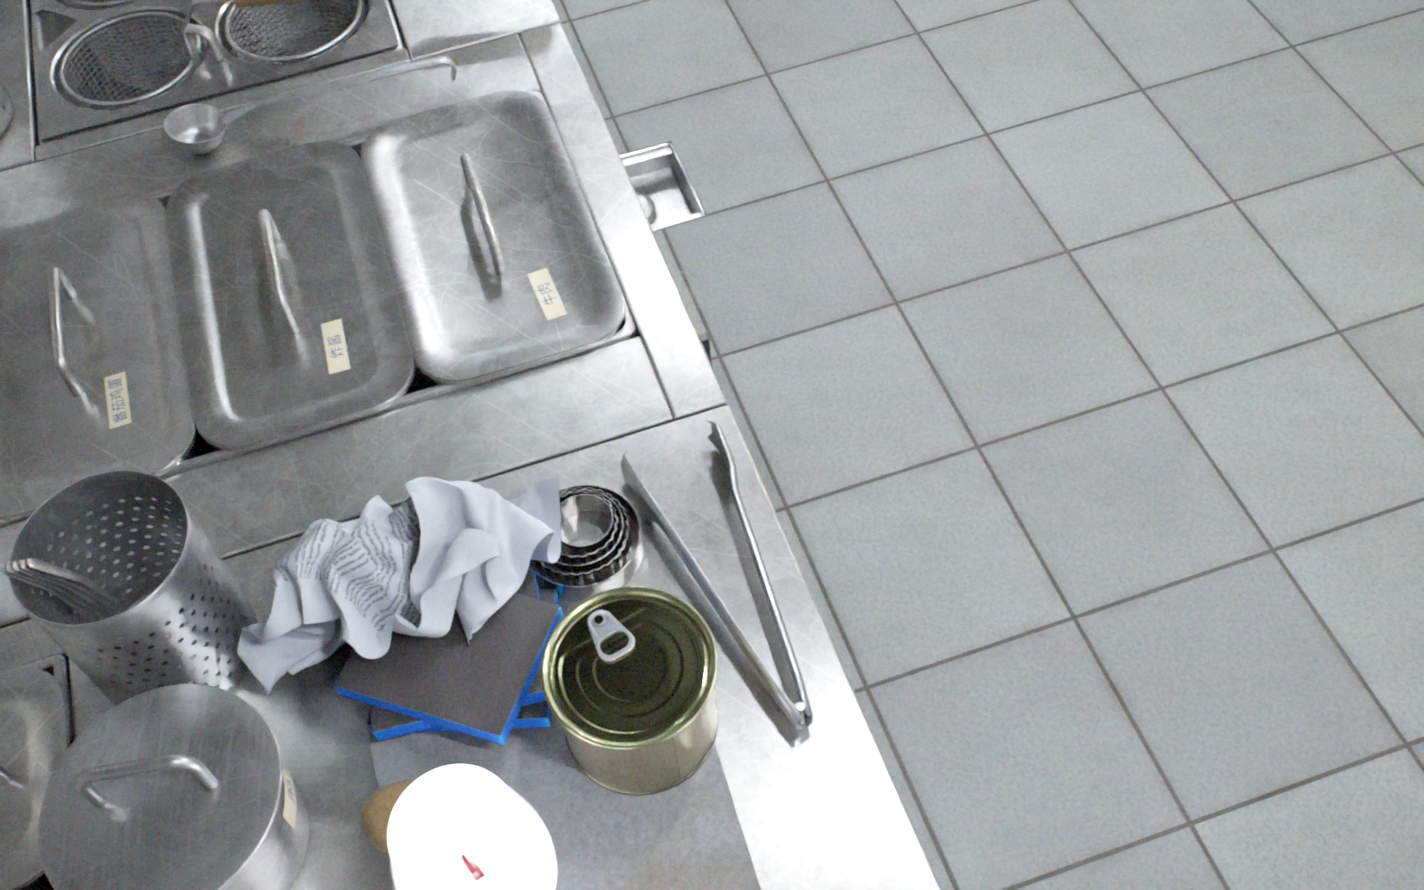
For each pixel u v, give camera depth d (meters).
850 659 1.812
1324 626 1.790
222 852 0.768
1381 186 2.235
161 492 0.881
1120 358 2.069
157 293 1.138
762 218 2.295
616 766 0.827
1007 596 1.849
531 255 1.138
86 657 0.840
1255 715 1.726
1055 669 1.782
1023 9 2.561
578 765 0.871
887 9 2.590
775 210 2.303
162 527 0.922
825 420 2.042
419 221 1.171
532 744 0.885
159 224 1.186
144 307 1.136
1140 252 2.190
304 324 1.111
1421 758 1.679
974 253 2.214
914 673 1.794
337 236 1.168
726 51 2.553
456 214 1.173
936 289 2.176
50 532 0.873
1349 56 2.421
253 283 1.143
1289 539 1.869
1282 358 2.047
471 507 0.893
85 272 1.165
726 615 0.908
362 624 0.875
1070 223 2.237
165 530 0.925
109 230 1.193
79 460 1.047
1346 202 2.220
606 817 0.853
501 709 0.855
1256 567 1.847
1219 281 2.143
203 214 1.196
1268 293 2.121
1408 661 1.753
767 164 2.369
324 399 1.063
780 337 2.141
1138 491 1.930
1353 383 2.011
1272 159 2.288
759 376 2.099
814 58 2.523
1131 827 1.656
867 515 1.940
